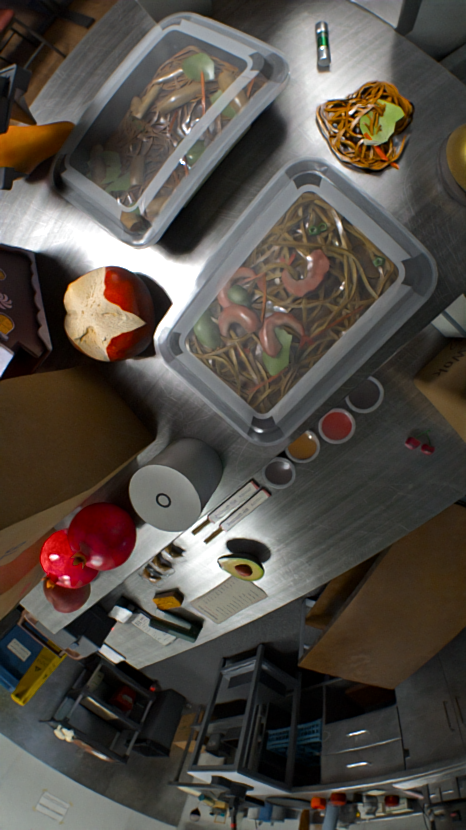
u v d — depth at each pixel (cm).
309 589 66.6
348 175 23.2
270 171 24.3
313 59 19.4
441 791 101.9
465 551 100.2
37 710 192.3
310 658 135.3
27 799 129.1
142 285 27.4
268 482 55.3
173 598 74.2
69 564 36.9
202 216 26.9
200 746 150.4
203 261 28.3
